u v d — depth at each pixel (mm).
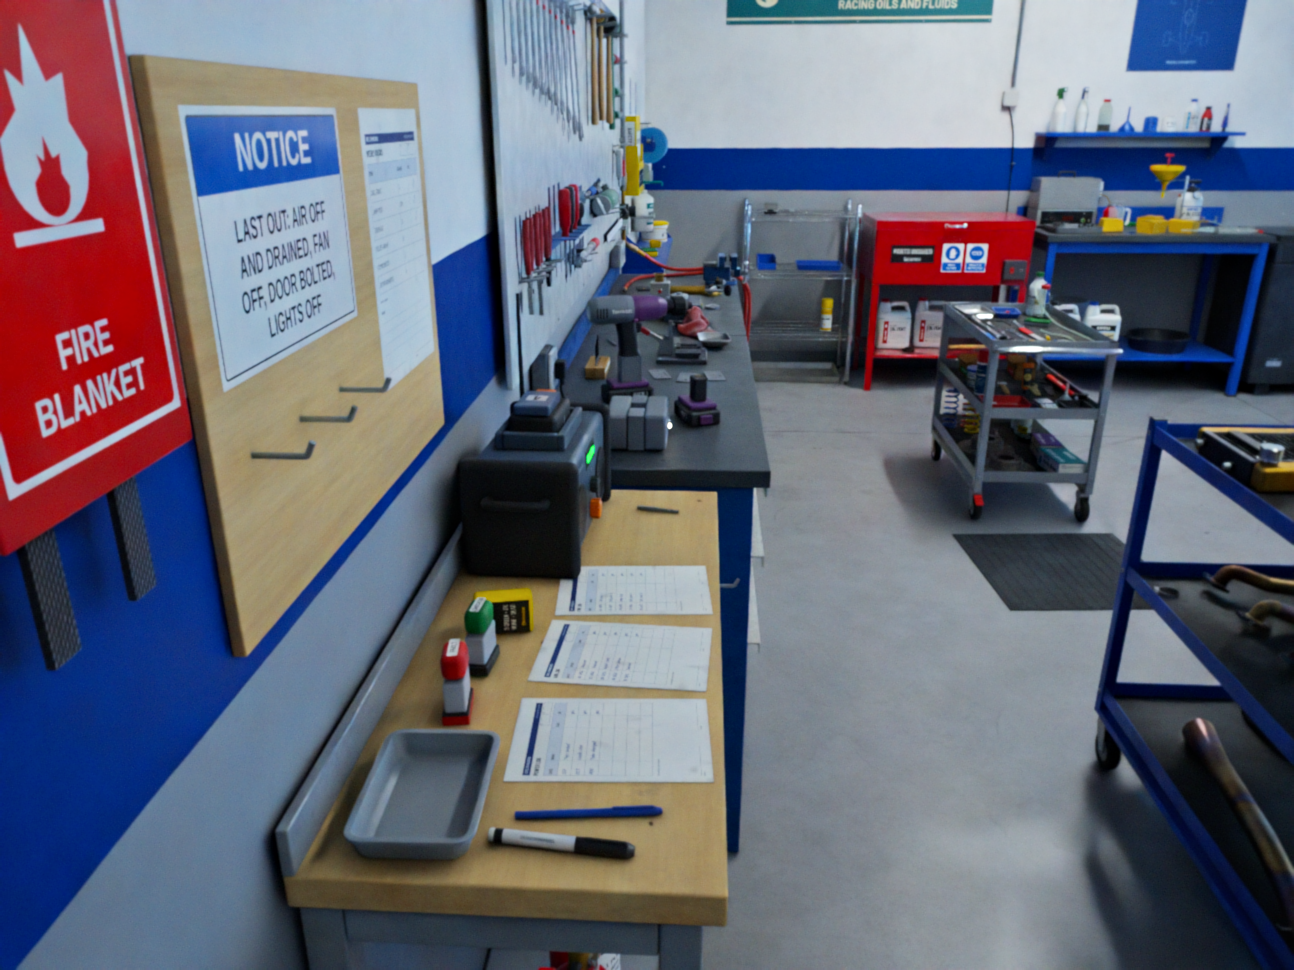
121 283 544
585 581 1394
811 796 2335
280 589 838
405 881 852
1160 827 2230
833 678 2822
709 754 1016
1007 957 1888
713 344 2755
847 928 1956
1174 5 5448
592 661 1190
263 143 788
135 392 559
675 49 5691
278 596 834
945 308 4372
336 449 961
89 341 516
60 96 489
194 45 703
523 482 1347
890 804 2307
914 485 4282
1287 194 5762
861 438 4904
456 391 1476
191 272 682
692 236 6062
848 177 5882
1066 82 5623
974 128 5741
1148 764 2166
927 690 2762
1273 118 5622
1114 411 5333
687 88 5761
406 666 1174
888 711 2665
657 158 4478
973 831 2219
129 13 623
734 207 5985
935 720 2625
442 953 1458
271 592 820
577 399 2288
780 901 2024
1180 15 5463
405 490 1229
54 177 486
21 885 539
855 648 2980
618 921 851
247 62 785
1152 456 2188
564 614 1302
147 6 643
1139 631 3072
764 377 5924
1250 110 5615
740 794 2101
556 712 1089
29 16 466
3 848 524
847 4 5548
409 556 1252
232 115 736
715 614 1303
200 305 695
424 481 1314
